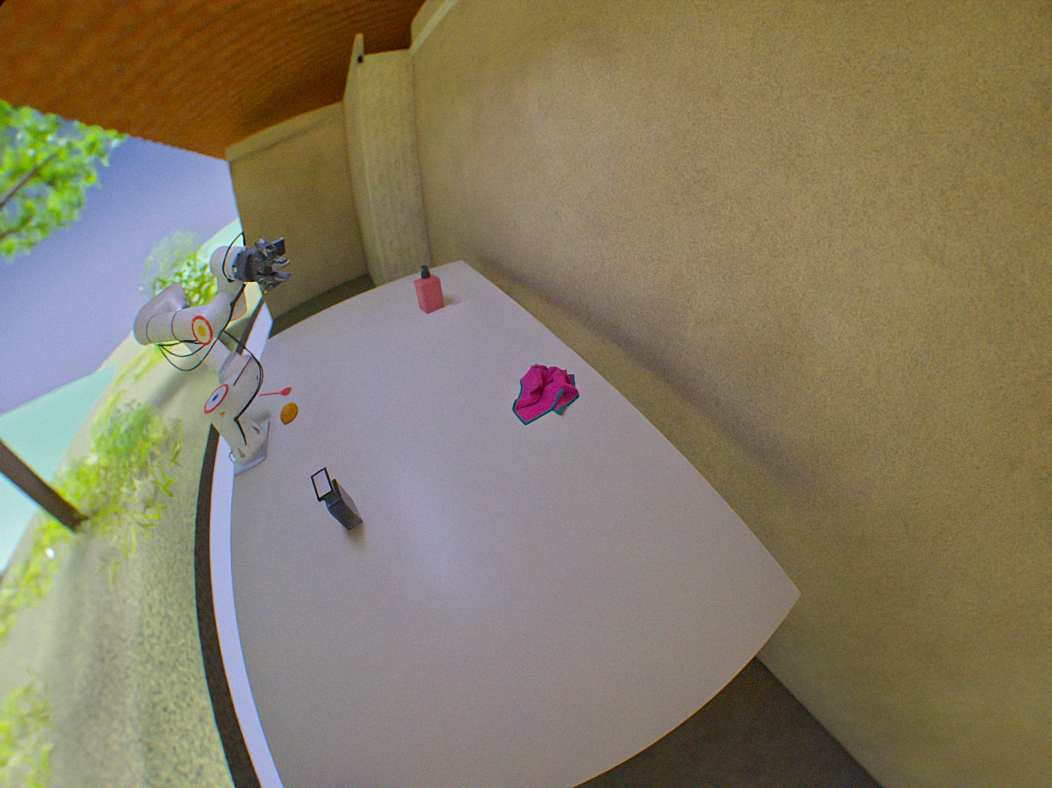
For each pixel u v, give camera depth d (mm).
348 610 428
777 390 560
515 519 587
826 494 484
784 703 558
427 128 1355
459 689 347
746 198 413
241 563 437
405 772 197
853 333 336
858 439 381
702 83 292
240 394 609
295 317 3227
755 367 597
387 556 522
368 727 255
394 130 1419
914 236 138
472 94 859
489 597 478
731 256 525
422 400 815
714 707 680
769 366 560
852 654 340
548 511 598
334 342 1059
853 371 361
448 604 464
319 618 401
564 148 728
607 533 559
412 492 626
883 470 323
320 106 2566
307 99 1958
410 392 838
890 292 228
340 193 2862
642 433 722
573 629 432
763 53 145
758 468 678
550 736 282
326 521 561
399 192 1820
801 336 456
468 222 1503
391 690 325
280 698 237
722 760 447
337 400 828
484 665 384
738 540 512
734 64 206
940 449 181
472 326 1054
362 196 2139
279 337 1166
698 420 828
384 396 831
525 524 580
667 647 386
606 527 568
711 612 418
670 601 450
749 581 444
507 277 1425
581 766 230
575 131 652
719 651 357
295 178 2277
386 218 1907
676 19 190
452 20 551
